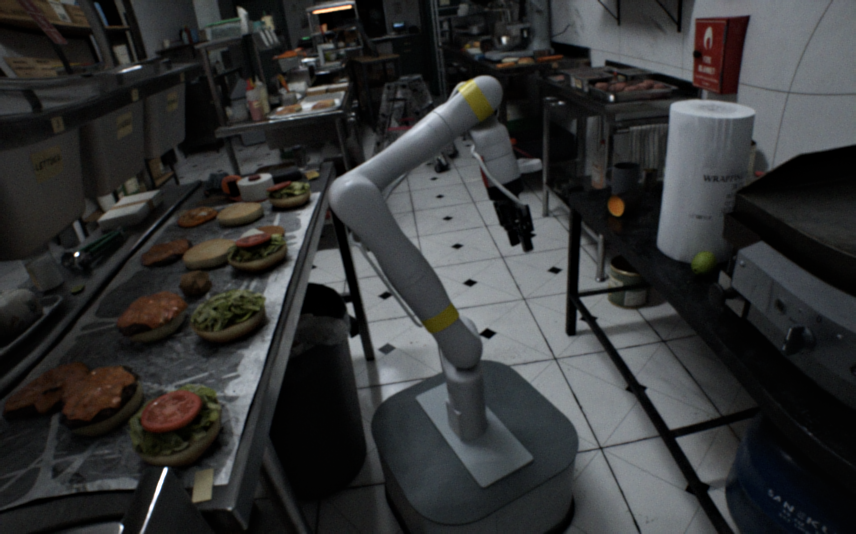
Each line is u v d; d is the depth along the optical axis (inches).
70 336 31.38
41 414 24.09
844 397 25.43
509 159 36.16
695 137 41.04
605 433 59.83
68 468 20.67
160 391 25.31
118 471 20.34
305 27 361.33
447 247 111.92
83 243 48.49
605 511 50.29
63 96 28.54
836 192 32.84
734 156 40.39
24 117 22.55
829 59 50.46
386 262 35.73
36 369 27.97
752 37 59.06
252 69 376.77
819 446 26.75
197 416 20.72
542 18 124.04
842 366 23.82
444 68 221.33
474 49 164.38
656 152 74.57
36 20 24.78
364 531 52.17
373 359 78.42
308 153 210.50
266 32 108.07
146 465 20.64
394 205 140.83
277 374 26.85
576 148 127.24
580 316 82.05
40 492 19.66
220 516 18.53
